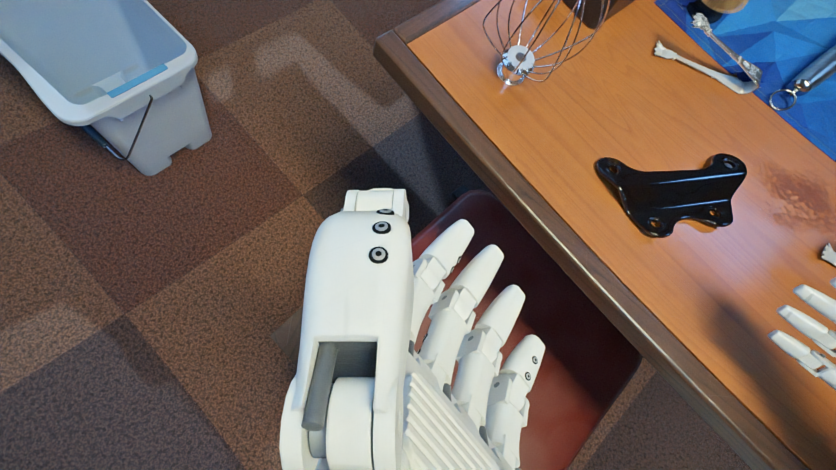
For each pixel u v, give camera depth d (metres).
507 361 0.198
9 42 1.000
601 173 0.529
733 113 0.608
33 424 0.984
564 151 0.541
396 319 0.076
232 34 1.383
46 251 1.091
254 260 1.173
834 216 0.579
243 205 1.216
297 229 1.223
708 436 1.259
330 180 1.290
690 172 0.545
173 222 1.166
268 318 1.132
